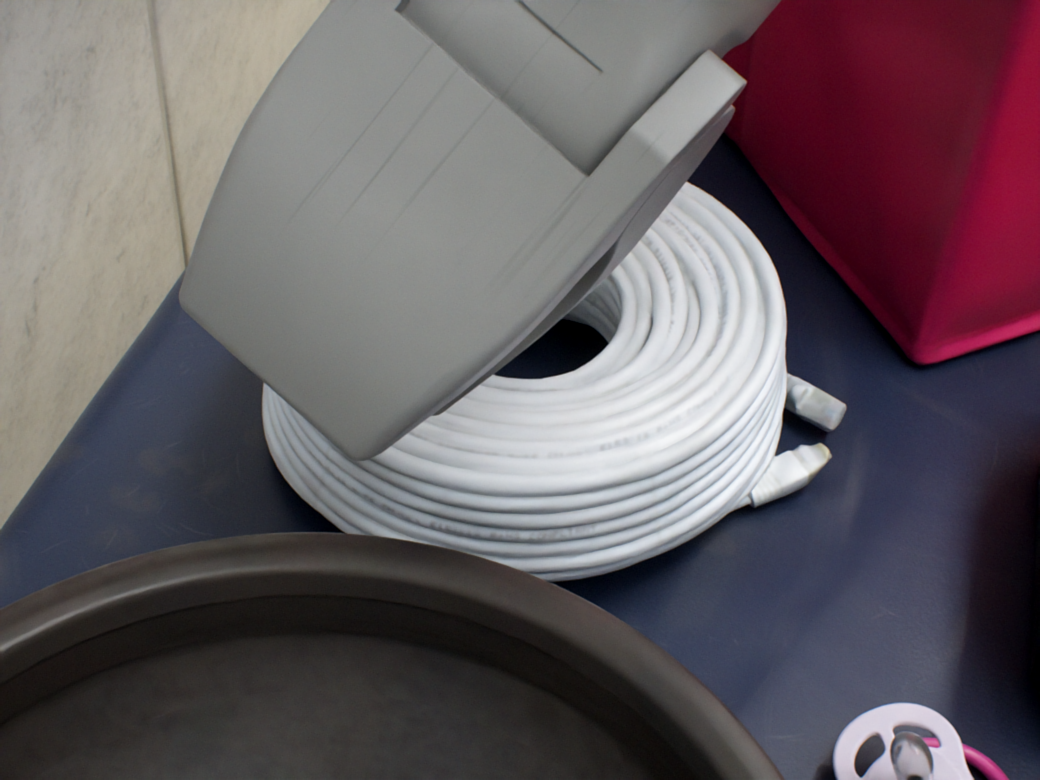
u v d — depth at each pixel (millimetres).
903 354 657
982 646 568
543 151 403
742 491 580
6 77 724
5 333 778
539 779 469
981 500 610
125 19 809
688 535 567
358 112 410
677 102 403
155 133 870
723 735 428
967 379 650
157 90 860
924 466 620
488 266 407
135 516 592
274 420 592
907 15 592
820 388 644
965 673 561
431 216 409
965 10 563
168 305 666
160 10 841
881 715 529
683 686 437
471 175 406
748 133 714
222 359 643
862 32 616
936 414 637
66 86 773
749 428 565
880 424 633
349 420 427
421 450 543
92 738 466
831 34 636
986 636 571
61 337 830
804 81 664
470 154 406
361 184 411
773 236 699
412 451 544
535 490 537
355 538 466
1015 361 657
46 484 601
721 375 562
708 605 576
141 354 644
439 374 414
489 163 405
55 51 756
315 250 416
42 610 446
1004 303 643
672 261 602
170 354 644
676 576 583
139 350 647
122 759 469
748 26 420
